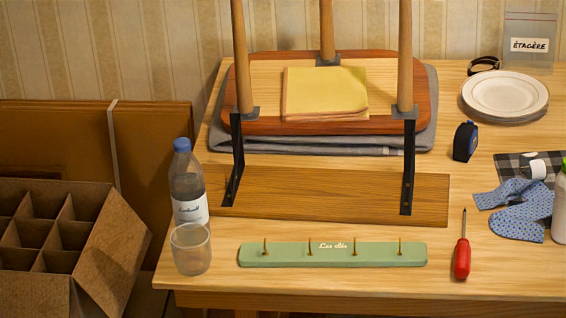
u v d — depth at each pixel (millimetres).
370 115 2218
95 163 2716
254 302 1957
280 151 2223
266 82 2350
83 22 2595
